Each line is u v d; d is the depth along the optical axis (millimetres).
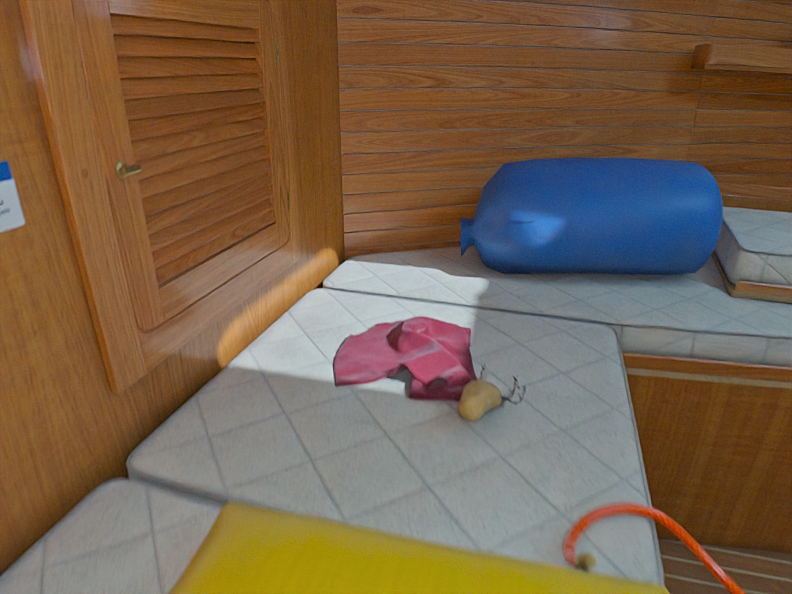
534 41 1417
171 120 751
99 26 595
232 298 950
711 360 1102
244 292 987
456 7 1325
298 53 1097
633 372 1141
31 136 547
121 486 671
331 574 433
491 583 430
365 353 968
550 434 771
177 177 776
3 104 511
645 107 1598
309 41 1138
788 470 1170
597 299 1224
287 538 478
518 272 1349
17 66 520
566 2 1398
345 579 428
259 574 439
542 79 1468
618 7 1444
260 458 722
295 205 1145
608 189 1214
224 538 495
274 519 513
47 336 598
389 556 456
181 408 833
